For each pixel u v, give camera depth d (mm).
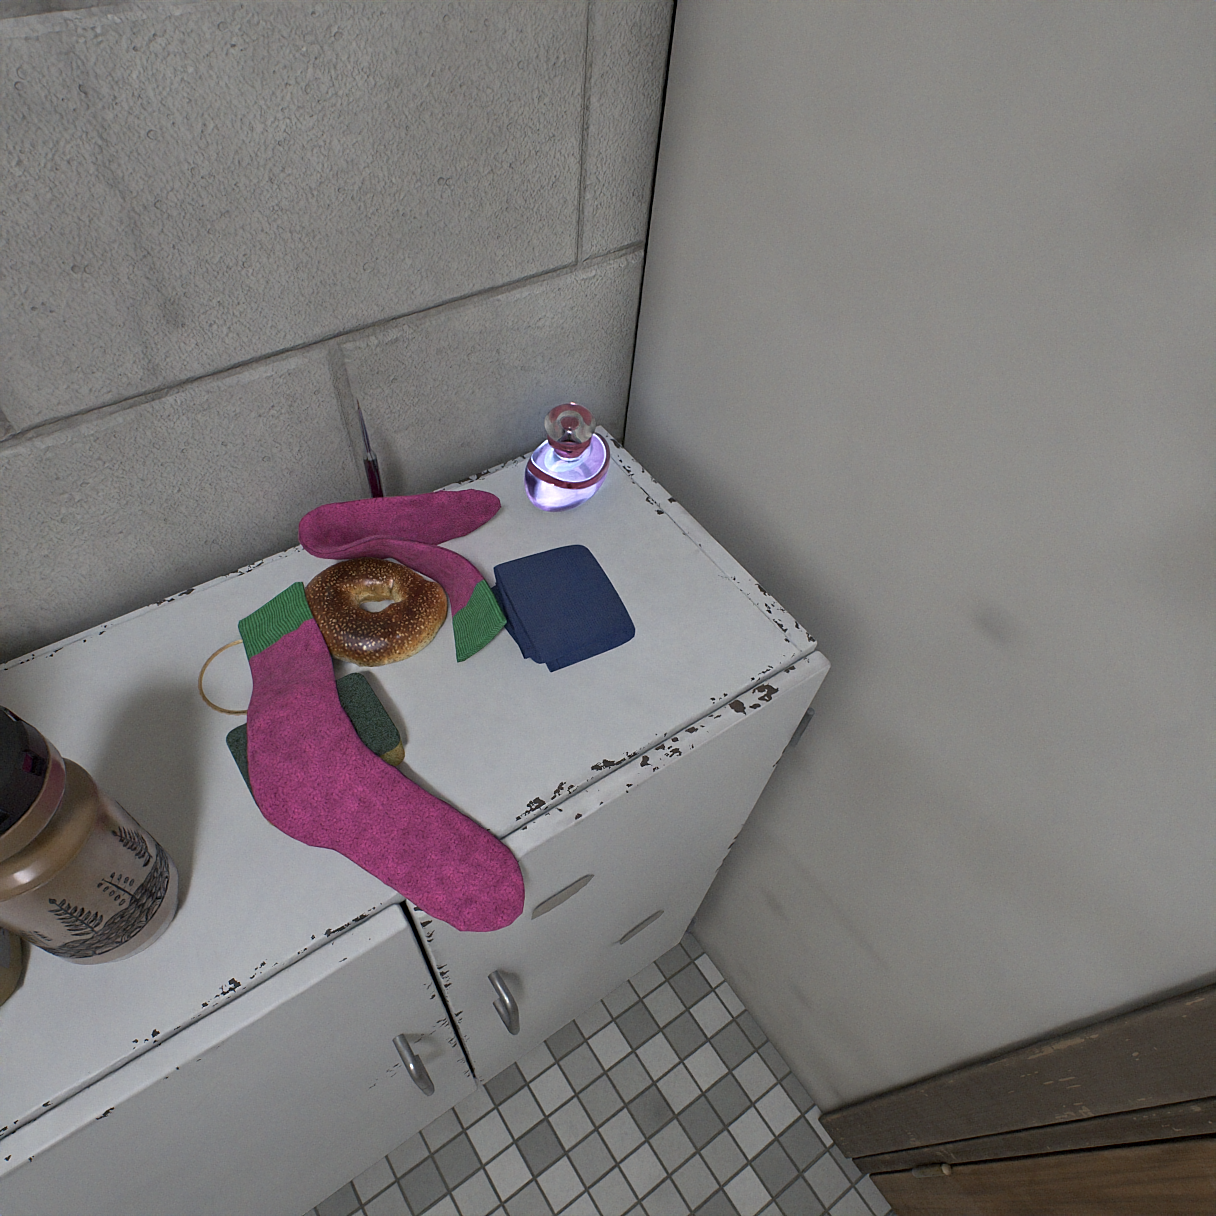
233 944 474
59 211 415
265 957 471
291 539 662
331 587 595
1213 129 329
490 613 571
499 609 567
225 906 486
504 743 562
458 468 716
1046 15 360
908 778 680
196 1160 588
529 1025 1010
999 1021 724
